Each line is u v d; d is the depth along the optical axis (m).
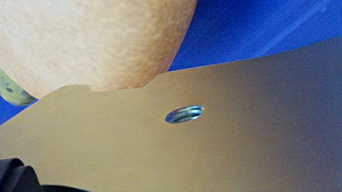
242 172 0.070
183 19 0.169
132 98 0.113
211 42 0.241
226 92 0.100
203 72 0.116
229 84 0.104
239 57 0.233
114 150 0.089
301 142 0.073
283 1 0.203
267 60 0.111
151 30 0.160
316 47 0.110
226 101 0.096
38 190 0.081
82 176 0.083
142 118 0.100
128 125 0.098
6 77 0.346
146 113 0.102
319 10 0.194
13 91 0.354
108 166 0.084
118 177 0.079
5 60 0.197
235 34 0.229
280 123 0.081
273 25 0.212
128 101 0.112
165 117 0.097
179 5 0.162
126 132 0.095
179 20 0.167
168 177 0.075
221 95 0.099
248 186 0.066
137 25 0.156
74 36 0.159
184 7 0.165
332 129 0.074
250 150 0.075
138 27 0.157
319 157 0.068
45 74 0.182
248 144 0.077
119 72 0.169
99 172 0.083
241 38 0.227
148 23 0.158
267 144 0.075
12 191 0.072
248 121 0.085
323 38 0.198
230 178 0.069
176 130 0.090
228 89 0.101
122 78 0.172
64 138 0.102
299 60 0.105
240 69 0.110
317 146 0.071
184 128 0.089
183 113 0.100
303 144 0.072
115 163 0.084
